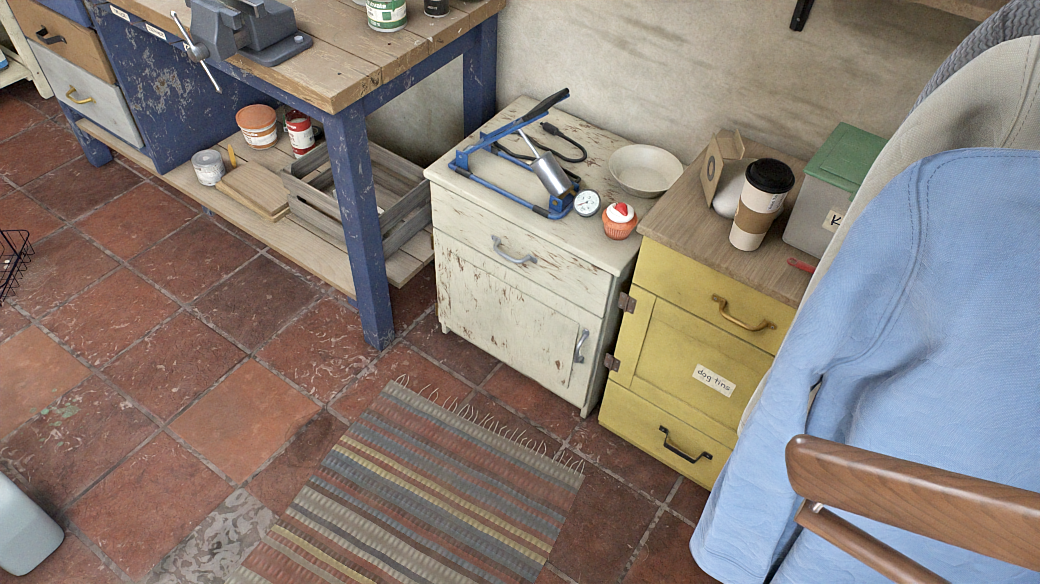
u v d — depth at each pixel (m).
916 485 0.233
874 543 0.271
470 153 1.613
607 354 1.660
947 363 0.477
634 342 1.573
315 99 1.388
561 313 1.653
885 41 1.280
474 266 1.742
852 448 0.251
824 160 1.212
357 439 1.843
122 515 1.682
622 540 1.701
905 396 0.514
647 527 1.728
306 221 2.098
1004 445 0.507
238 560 1.625
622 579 1.642
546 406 1.944
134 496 1.715
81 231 2.305
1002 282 0.440
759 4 1.372
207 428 1.847
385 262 2.002
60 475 1.741
